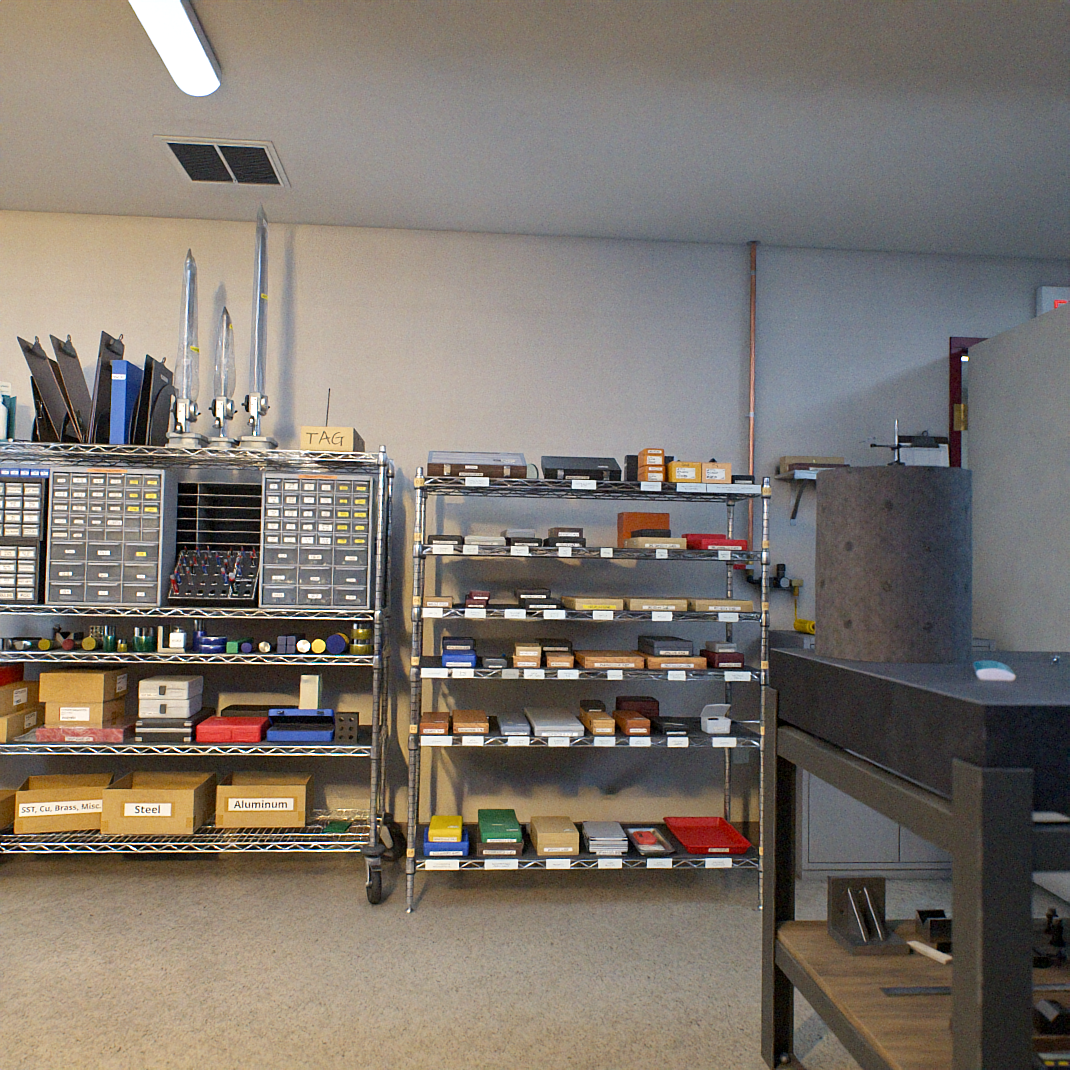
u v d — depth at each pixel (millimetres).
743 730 3448
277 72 2752
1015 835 1337
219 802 3456
